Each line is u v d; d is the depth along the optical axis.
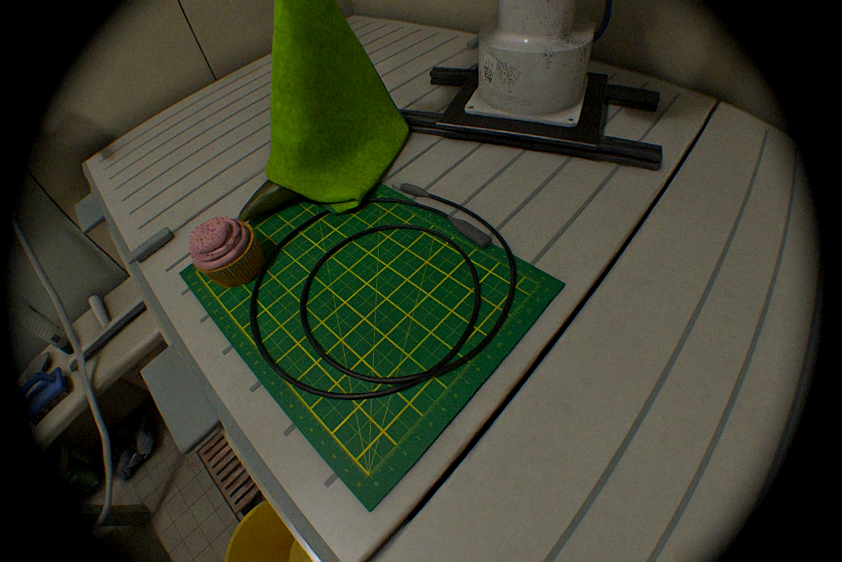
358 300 0.302
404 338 0.275
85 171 0.541
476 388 0.246
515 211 0.344
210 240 0.290
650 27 0.442
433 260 0.317
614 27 0.478
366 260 0.328
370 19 0.763
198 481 0.760
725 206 0.316
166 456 0.801
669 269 0.284
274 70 0.298
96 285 0.710
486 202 0.357
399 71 0.565
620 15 0.460
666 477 0.198
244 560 0.536
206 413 0.263
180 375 0.286
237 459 0.783
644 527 0.185
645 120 0.411
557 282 0.287
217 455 0.793
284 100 0.308
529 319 0.271
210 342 0.300
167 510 0.725
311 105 0.319
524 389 0.244
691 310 0.260
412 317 0.285
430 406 0.242
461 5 0.626
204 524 0.703
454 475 0.219
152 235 0.400
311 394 0.258
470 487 0.213
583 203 0.340
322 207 0.380
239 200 0.414
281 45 0.284
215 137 0.520
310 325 0.293
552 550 0.186
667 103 0.430
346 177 0.374
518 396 0.242
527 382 0.247
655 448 0.209
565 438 0.222
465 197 0.365
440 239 0.331
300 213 0.379
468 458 0.223
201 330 0.309
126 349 0.634
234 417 0.258
